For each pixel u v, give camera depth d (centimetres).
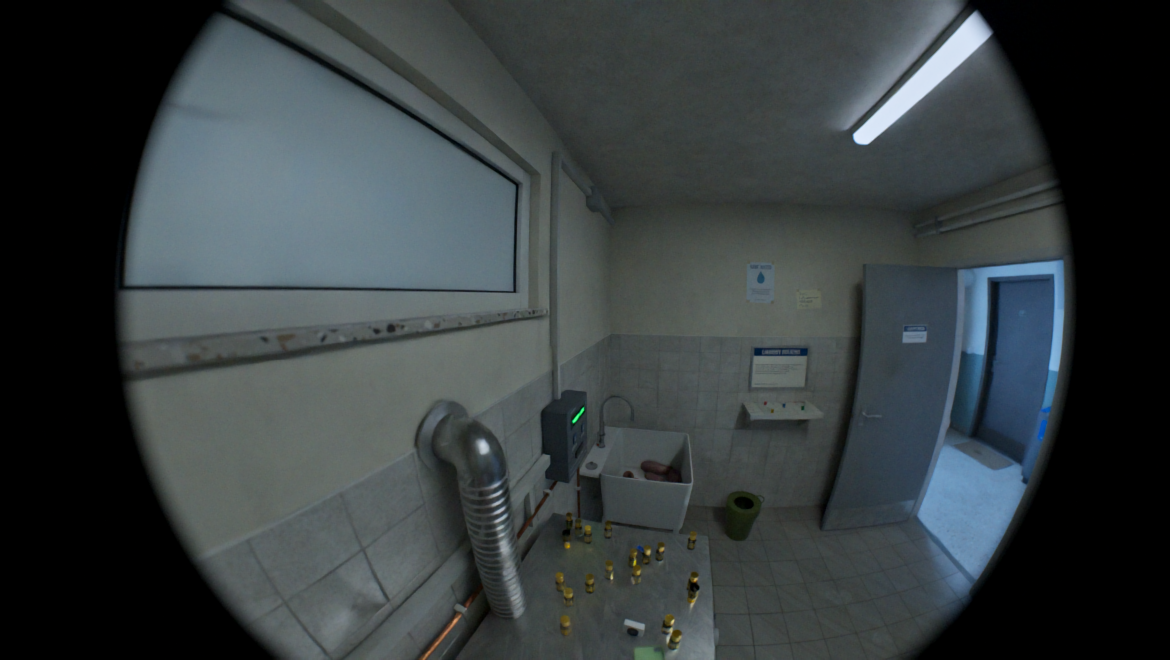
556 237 101.7
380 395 37.5
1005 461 94.7
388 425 38.3
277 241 25.6
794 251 171.8
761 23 44.6
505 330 75.0
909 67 38.2
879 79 48.0
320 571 19.7
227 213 18.1
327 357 29.3
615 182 158.4
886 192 121.4
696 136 103.8
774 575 112.1
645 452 175.4
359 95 33.7
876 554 96.9
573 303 129.6
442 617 37.3
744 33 49.1
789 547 130.8
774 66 58.1
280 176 24.5
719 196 172.9
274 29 15.0
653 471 165.1
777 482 174.7
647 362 202.9
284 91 21.2
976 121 39.8
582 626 43.8
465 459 42.8
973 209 82.0
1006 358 128.9
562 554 68.1
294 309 27.2
